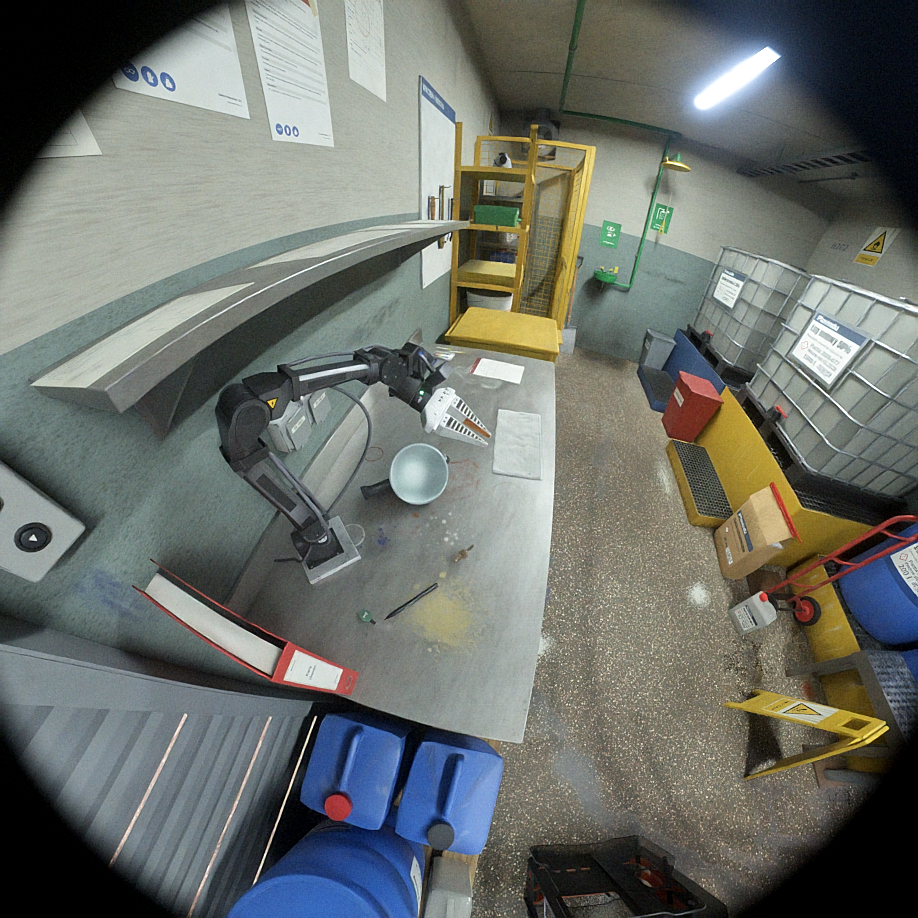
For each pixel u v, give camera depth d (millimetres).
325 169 465
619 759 920
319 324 670
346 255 346
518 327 1530
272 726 575
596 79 1034
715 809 698
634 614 1403
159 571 350
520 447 943
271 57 236
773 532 1178
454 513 780
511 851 695
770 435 1468
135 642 296
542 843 710
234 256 367
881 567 856
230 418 335
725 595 1420
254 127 280
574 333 3195
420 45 524
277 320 527
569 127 1732
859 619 913
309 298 600
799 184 1361
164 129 181
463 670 529
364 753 601
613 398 2753
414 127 705
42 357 162
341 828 490
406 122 652
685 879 440
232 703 419
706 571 1543
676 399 2267
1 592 142
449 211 1285
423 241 909
